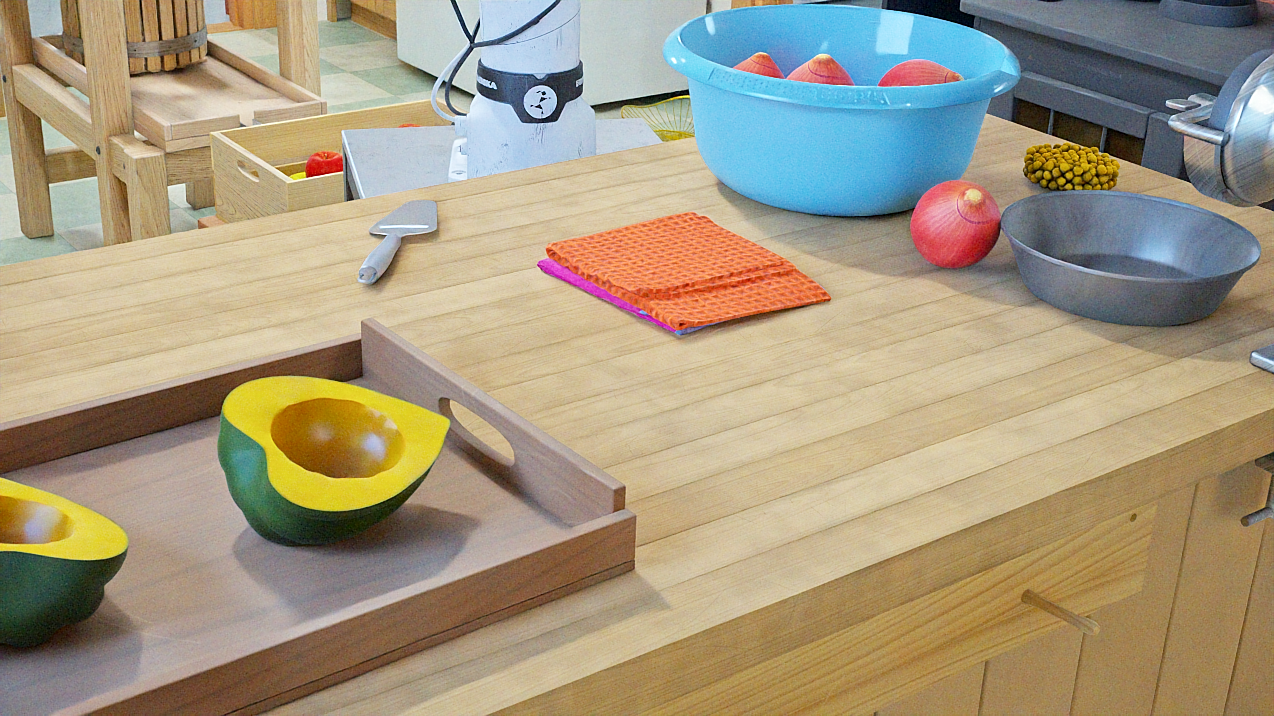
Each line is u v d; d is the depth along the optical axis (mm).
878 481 1046
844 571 949
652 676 879
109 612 873
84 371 1148
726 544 971
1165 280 1241
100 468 1012
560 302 1288
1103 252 1419
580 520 958
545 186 1533
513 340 1220
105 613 872
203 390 1066
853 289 1333
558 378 1165
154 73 3580
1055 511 1048
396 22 5580
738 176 1473
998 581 1111
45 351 1175
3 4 3629
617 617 898
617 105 5011
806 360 1207
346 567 921
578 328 1244
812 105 1373
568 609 904
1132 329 1280
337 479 915
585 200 1503
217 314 1244
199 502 979
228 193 2816
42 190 3827
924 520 1004
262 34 5628
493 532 960
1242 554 1339
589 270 1301
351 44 5550
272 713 812
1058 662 1231
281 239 1388
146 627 862
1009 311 1303
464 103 4973
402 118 3029
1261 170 1187
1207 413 1151
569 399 1136
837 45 1645
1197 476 1135
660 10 4898
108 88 3221
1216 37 3062
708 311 1257
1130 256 1415
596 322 1256
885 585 971
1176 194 1577
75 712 749
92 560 826
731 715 995
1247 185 1195
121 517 961
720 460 1064
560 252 1332
